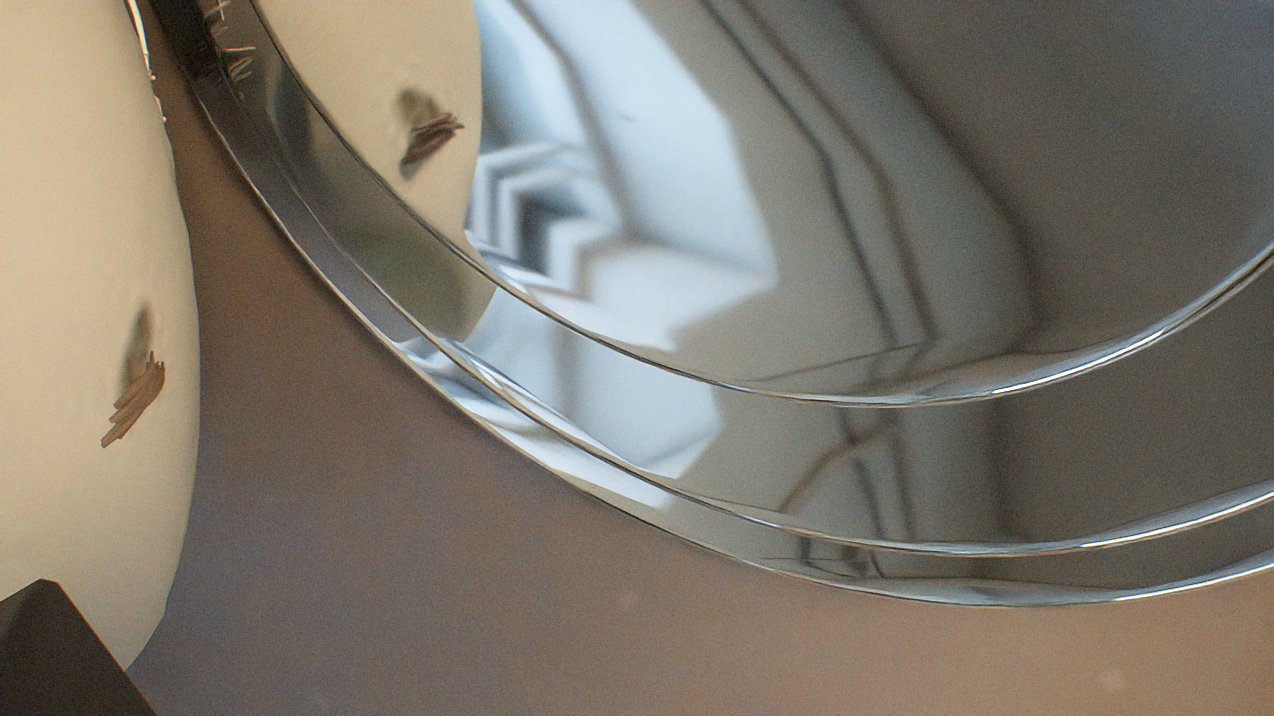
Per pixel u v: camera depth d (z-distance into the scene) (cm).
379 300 14.7
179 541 13.2
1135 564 13.8
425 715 16.2
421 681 16.1
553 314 13.3
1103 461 13.1
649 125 12.7
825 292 12.8
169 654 16.7
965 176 12.3
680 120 12.7
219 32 13.9
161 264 12.8
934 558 14.2
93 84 12.4
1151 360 12.9
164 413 12.8
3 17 12.0
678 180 12.8
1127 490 13.2
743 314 13.0
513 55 12.8
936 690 14.9
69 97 12.2
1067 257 12.3
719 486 13.9
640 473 14.1
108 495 12.5
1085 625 14.5
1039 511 13.4
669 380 13.8
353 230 14.1
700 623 15.3
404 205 13.4
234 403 15.8
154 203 12.8
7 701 6.9
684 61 12.6
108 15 12.8
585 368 13.9
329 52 13.2
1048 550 13.4
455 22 12.9
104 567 12.6
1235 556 13.6
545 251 13.2
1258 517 13.5
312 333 15.4
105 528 12.5
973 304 12.5
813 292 12.8
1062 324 12.4
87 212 12.2
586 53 12.7
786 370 13.0
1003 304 12.5
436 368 14.8
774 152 12.6
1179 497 13.1
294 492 15.9
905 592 14.3
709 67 12.5
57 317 12.0
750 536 14.5
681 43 12.5
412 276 14.1
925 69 12.2
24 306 11.9
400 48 13.0
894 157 12.4
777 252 12.8
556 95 12.9
